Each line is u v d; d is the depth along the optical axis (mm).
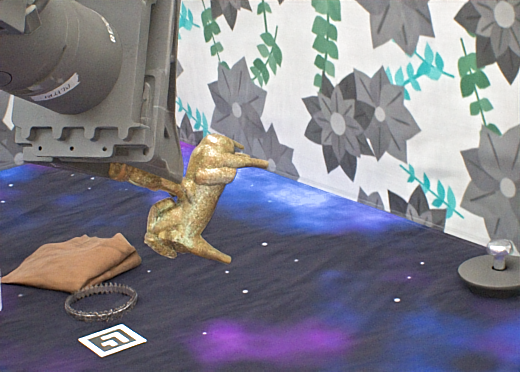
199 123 1451
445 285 1002
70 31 540
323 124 1242
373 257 1075
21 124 605
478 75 1034
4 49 500
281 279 1041
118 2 595
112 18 594
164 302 1009
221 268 1075
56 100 566
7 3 461
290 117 1288
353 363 875
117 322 975
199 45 1406
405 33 1099
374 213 1189
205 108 1431
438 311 953
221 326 954
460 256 1063
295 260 1082
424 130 1112
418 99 1108
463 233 1103
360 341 910
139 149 596
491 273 979
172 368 888
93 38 560
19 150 1439
